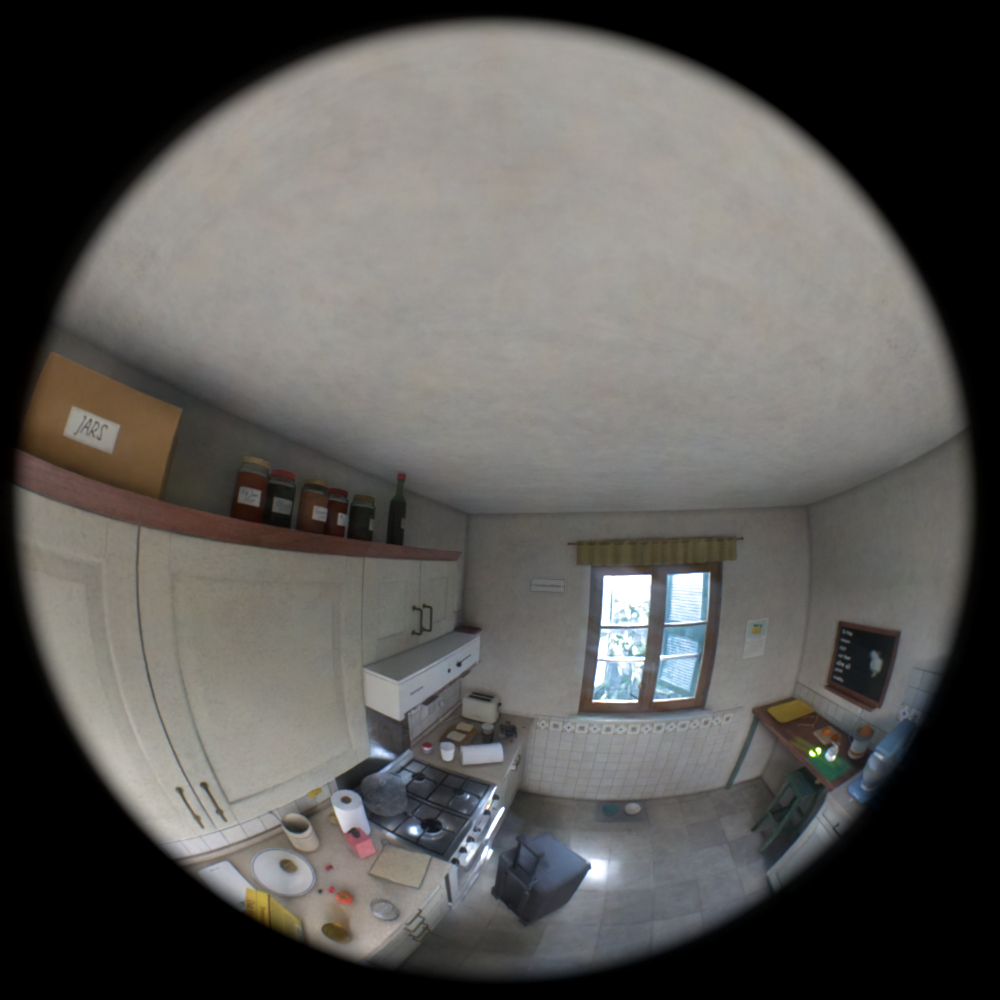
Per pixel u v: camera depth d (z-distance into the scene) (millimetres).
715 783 928
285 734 363
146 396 180
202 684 231
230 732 239
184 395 389
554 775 1462
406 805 672
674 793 1046
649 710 1441
